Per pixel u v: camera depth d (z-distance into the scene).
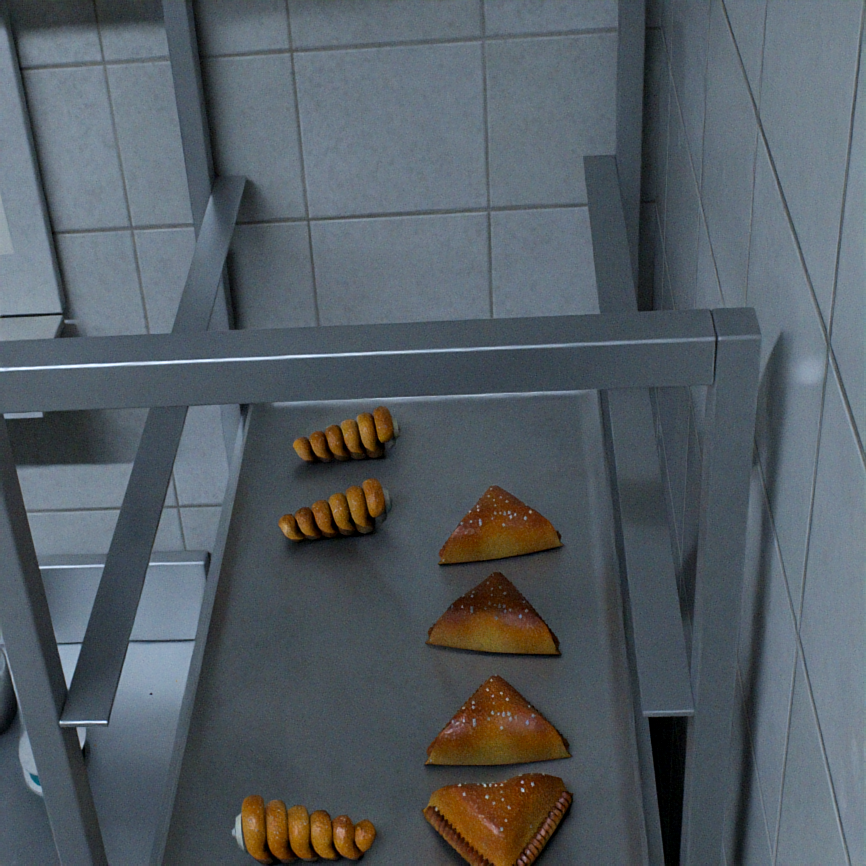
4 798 1.504
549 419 1.420
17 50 1.332
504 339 0.721
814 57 0.655
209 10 1.302
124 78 1.339
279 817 1.035
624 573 1.251
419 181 1.373
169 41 1.281
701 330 0.712
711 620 0.796
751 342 0.706
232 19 1.304
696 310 0.725
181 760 1.108
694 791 0.863
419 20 1.294
